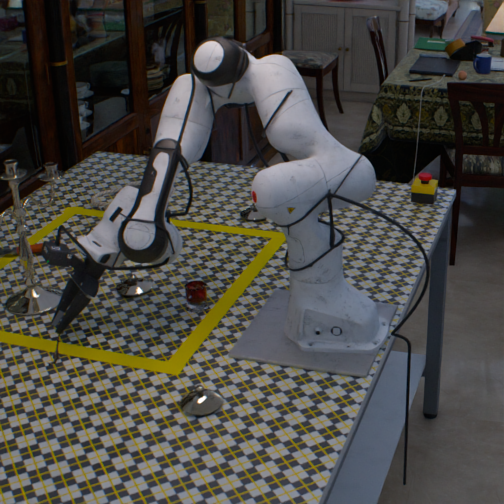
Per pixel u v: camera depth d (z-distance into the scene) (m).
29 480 1.303
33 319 1.746
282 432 1.487
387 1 6.184
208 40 1.624
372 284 2.010
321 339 1.732
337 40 6.163
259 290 1.942
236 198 2.417
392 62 6.207
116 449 1.400
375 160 4.228
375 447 2.421
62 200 2.325
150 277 1.957
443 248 2.632
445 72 4.236
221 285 1.950
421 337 3.424
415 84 4.055
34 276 1.916
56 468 1.338
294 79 1.652
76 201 2.325
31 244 2.064
